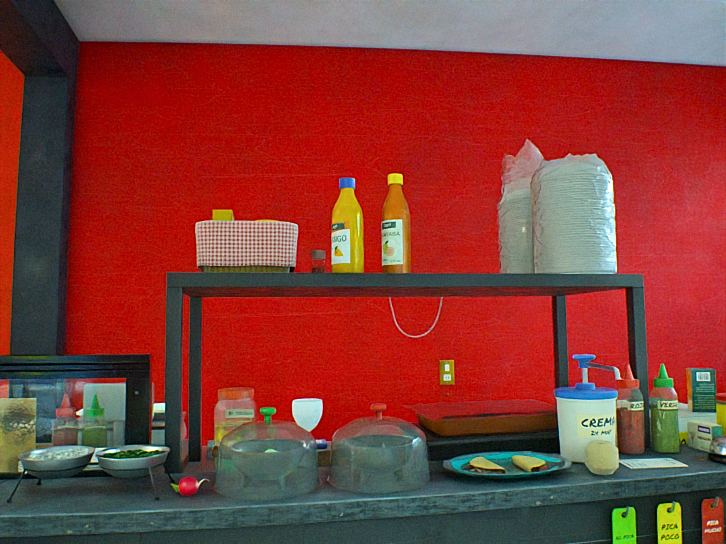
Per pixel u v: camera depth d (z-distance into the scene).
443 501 1.029
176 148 2.787
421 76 2.948
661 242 2.996
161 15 2.582
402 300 2.829
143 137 2.776
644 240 2.987
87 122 2.756
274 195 2.814
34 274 2.548
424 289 1.422
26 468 0.997
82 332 2.663
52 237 2.576
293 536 1.007
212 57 2.848
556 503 1.065
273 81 2.867
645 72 3.081
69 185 2.694
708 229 3.031
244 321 2.743
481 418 1.356
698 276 3.000
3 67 2.739
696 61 3.083
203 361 2.707
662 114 3.067
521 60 3.012
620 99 3.050
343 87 2.900
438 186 2.901
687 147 3.064
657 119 3.061
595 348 2.905
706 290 2.997
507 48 2.952
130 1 2.459
